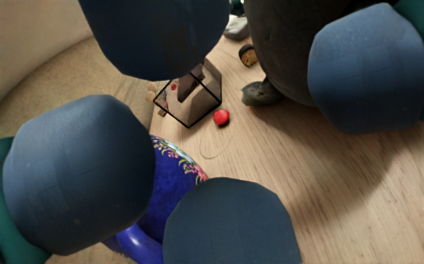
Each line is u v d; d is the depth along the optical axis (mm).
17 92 127
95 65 398
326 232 77
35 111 168
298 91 95
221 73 285
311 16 54
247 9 90
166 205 87
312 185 100
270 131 151
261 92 143
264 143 150
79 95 296
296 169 115
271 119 156
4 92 85
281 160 129
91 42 430
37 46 151
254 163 148
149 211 80
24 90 147
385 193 56
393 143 60
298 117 134
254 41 103
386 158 62
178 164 107
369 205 62
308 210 94
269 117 159
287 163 123
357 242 58
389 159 60
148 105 537
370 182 67
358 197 71
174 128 321
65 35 253
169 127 345
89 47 409
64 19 203
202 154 213
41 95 191
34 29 112
